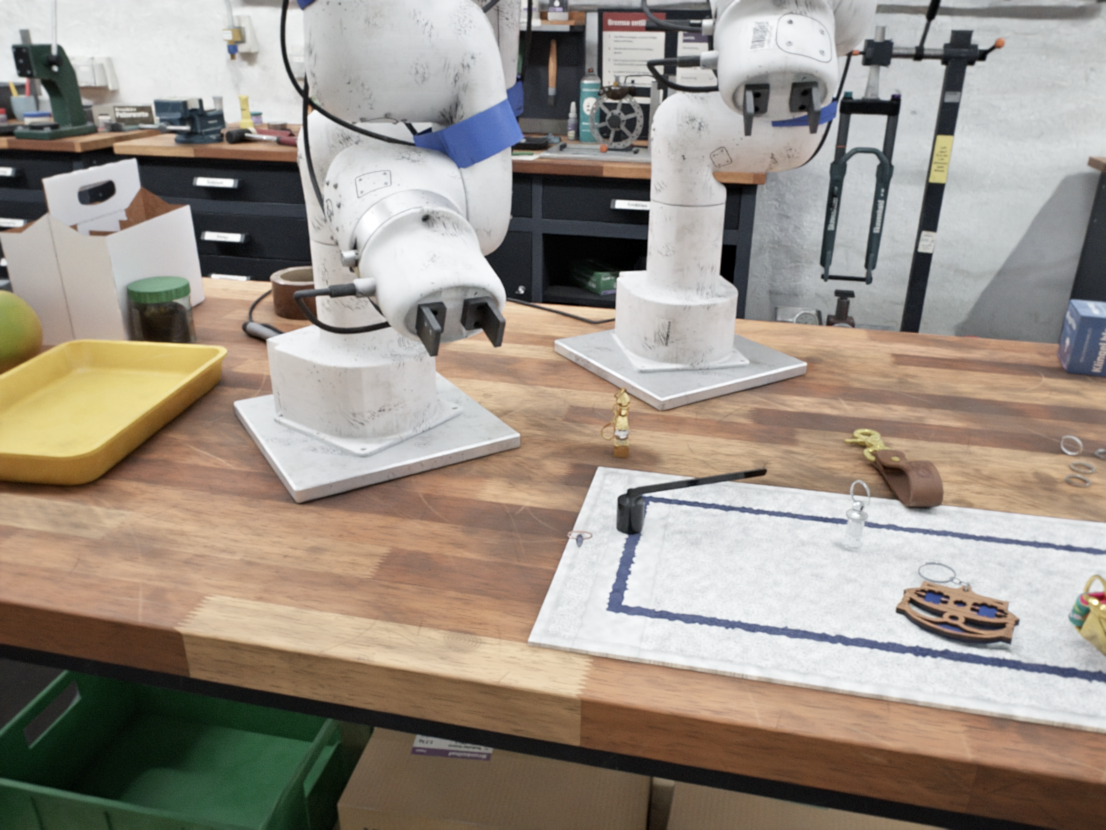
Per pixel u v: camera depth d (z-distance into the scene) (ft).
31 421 2.774
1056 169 9.565
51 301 3.366
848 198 10.143
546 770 3.509
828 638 1.837
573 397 3.036
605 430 2.793
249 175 8.933
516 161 8.196
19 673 5.740
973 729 1.619
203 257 9.417
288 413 2.655
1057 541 2.198
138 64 11.234
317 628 1.863
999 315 10.301
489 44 1.862
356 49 1.730
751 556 2.118
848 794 1.824
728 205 8.027
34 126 9.206
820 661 1.770
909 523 2.269
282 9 2.005
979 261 10.092
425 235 1.719
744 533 2.214
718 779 1.883
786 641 1.826
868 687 1.702
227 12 10.371
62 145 9.143
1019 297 10.188
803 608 1.931
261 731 4.343
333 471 2.412
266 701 2.091
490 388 3.100
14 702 5.495
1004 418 2.923
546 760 3.557
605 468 2.528
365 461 2.470
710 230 3.048
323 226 2.393
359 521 2.264
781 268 10.631
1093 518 2.329
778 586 2.006
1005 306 10.256
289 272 3.912
